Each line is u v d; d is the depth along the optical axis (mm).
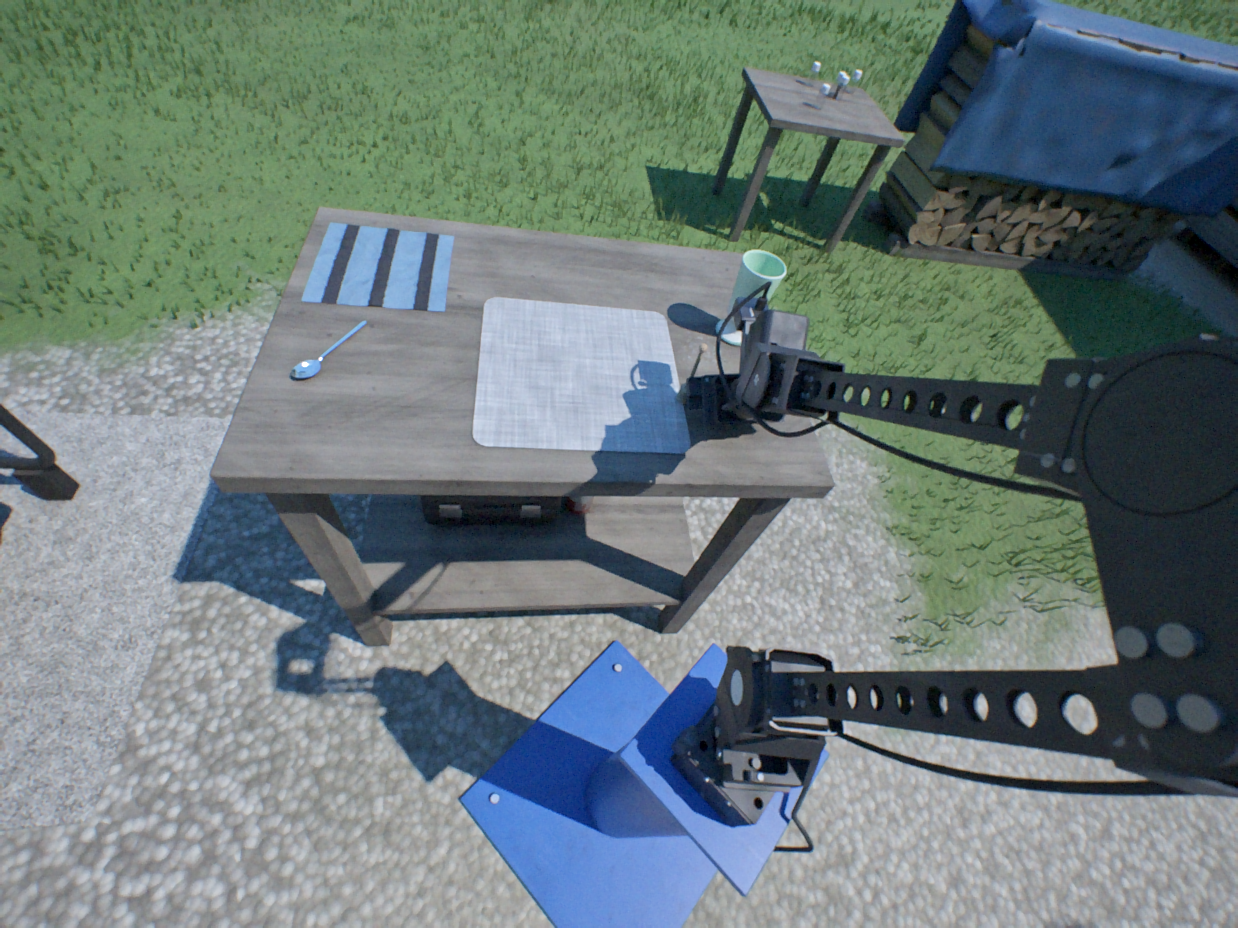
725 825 559
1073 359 221
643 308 922
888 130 2224
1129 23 2242
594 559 1217
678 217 2510
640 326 890
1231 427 158
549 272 933
